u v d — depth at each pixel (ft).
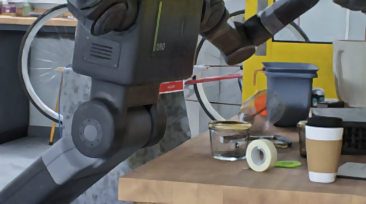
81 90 12.179
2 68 24.614
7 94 24.975
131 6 7.310
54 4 25.994
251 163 6.184
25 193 8.181
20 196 8.208
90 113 7.761
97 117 7.732
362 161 6.648
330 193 5.540
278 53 12.623
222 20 8.646
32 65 26.278
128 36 7.457
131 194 5.807
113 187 12.044
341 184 5.808
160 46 7.719
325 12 24.365
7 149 24.100
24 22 23.979
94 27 7.133
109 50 7.540
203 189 5.702
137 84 7.598
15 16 24.764
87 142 7.786
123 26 7.352
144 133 8.084
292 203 5.588
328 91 12.578
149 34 7.560
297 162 6.430
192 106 23.256
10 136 25.363
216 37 8.901
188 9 7.963
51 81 26.190
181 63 8.055
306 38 17.913
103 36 7.563
